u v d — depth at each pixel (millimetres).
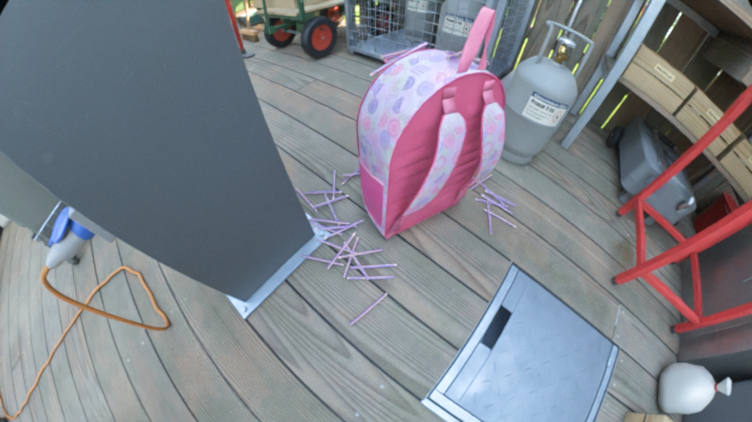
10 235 558
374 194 511
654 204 614
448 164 378
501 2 607
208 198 303
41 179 97
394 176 423
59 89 82
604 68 667
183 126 214
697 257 521
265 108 968
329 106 963
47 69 64
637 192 655
